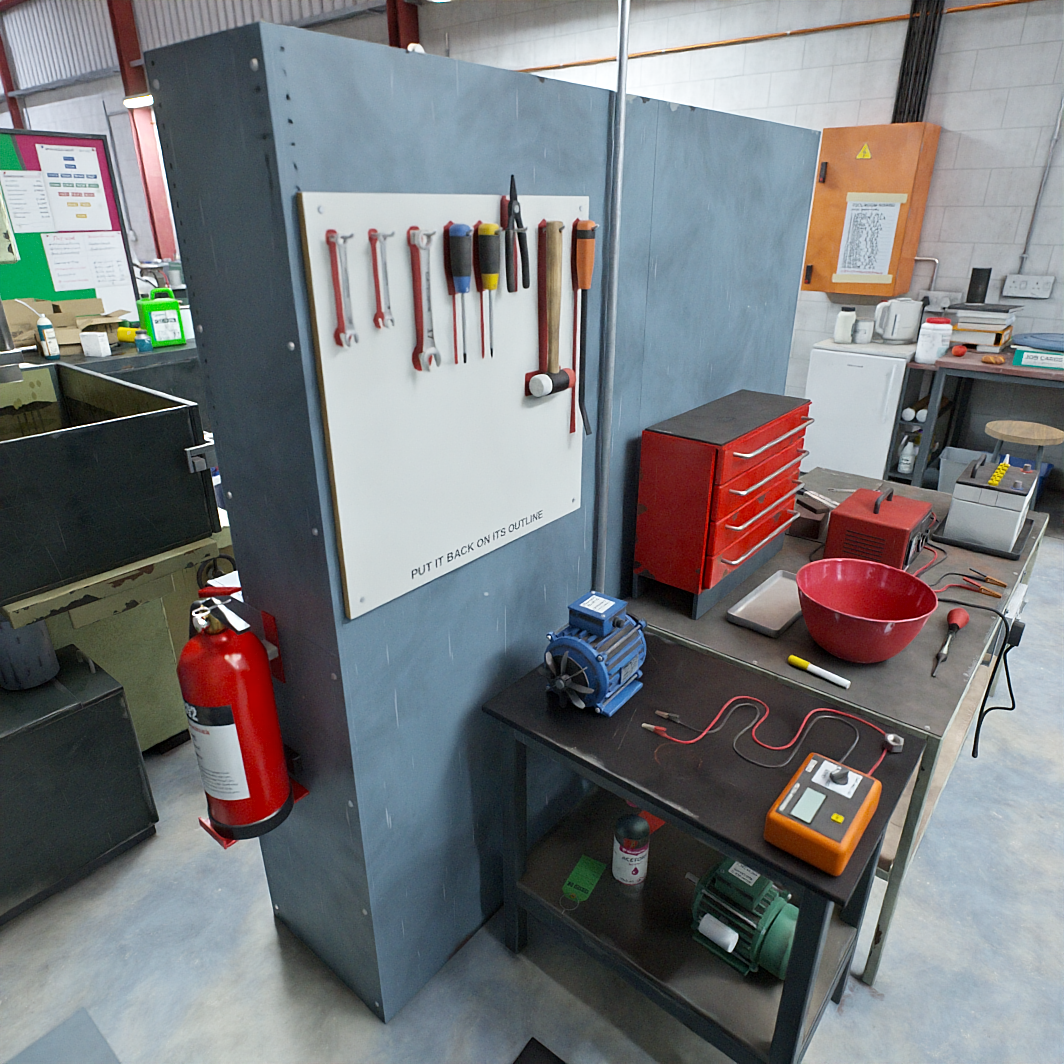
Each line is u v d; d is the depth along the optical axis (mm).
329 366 1025
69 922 1806
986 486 2069
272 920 1811
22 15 11070
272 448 1132
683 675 1553
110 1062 833
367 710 1287
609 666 1395
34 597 1782
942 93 4278
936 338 4069
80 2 9930
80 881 1916
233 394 1157
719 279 1877
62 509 1786
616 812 1814
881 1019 1590
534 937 1768
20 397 2436
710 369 1968
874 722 1411
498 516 1402
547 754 1416
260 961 1713
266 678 1274
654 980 1427
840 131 4362
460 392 1237
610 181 1429
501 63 6073
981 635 1696
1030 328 4361
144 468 1912
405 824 1454
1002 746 2392
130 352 3801
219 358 1149
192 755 2355
